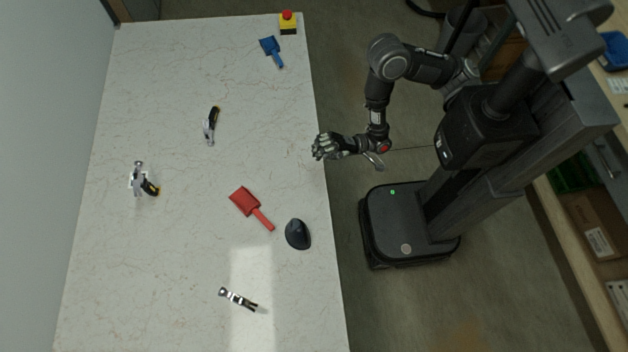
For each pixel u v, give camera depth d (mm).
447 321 1630
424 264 1699
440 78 847
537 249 1792
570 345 1595
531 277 1728
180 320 909
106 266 966
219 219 1034
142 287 944
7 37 826
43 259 874
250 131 1173
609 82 1180
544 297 1687
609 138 1189
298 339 895
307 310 926
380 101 869
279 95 1243
